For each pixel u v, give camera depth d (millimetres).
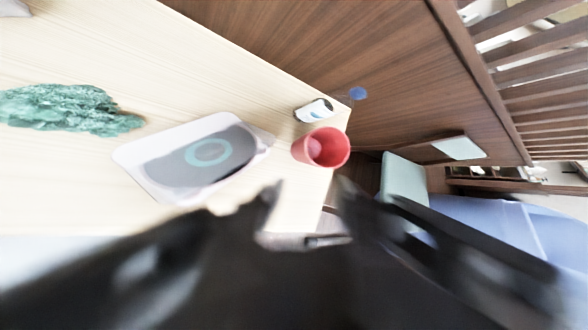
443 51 342
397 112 605
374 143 994
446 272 52
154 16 275
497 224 689
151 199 196
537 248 580
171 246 52
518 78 394
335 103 505
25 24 186
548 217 721
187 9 339
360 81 472
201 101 271
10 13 179
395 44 343
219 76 306
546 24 587
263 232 73
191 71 279
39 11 197
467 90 440
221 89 299
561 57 363
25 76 173
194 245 54
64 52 197
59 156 168
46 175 159
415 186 818
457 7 259
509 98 466
